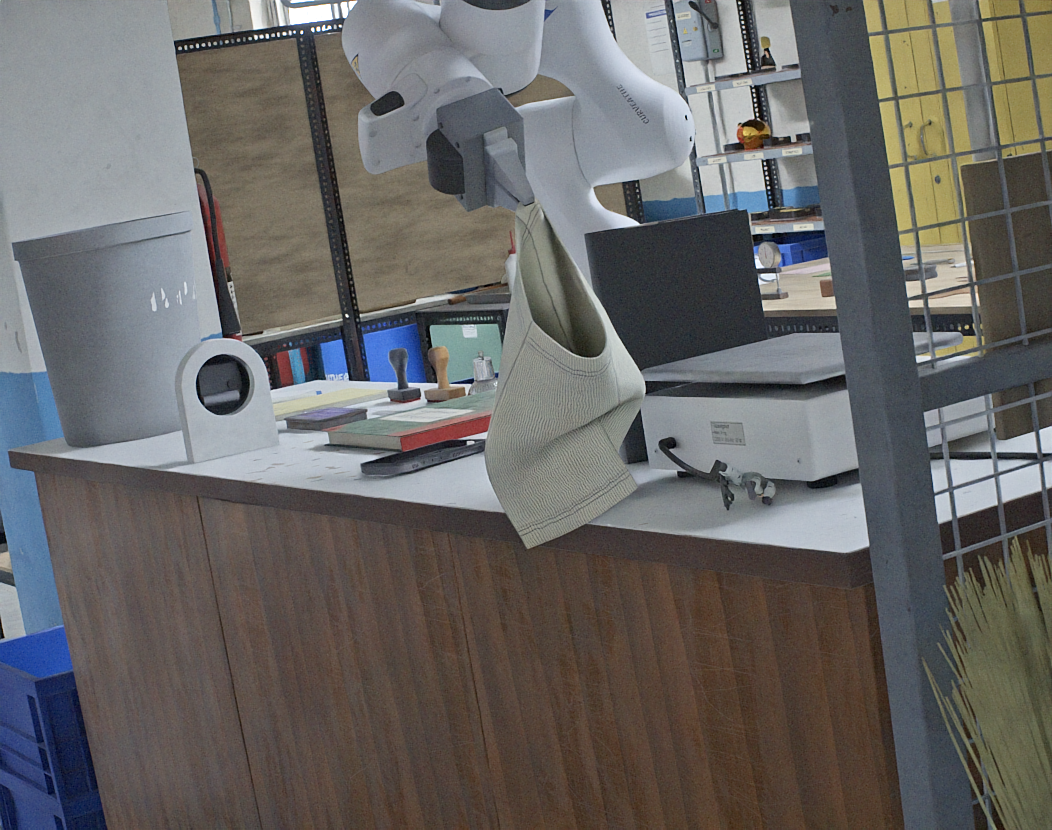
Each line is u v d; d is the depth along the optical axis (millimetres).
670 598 1940
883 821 1744
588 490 1890
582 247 2529
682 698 1956
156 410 3203
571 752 2141
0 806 3836
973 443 2053
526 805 2241
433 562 2301
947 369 1626
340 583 2503
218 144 6293
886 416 1585
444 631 2312
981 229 1677
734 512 1908
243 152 6336
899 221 7142
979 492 1816
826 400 1929
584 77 2468
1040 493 1784
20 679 3528
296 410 3165
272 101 6381
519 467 1860
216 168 6292
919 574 1606
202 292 5681
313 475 2547
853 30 1560
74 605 3329
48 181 5442
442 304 6738
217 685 2892
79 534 3238
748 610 1844
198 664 2934
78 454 3140
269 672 2733
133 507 3018
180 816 3130
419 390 3125
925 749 1619
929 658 1614
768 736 1856
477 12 1945
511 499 1880
